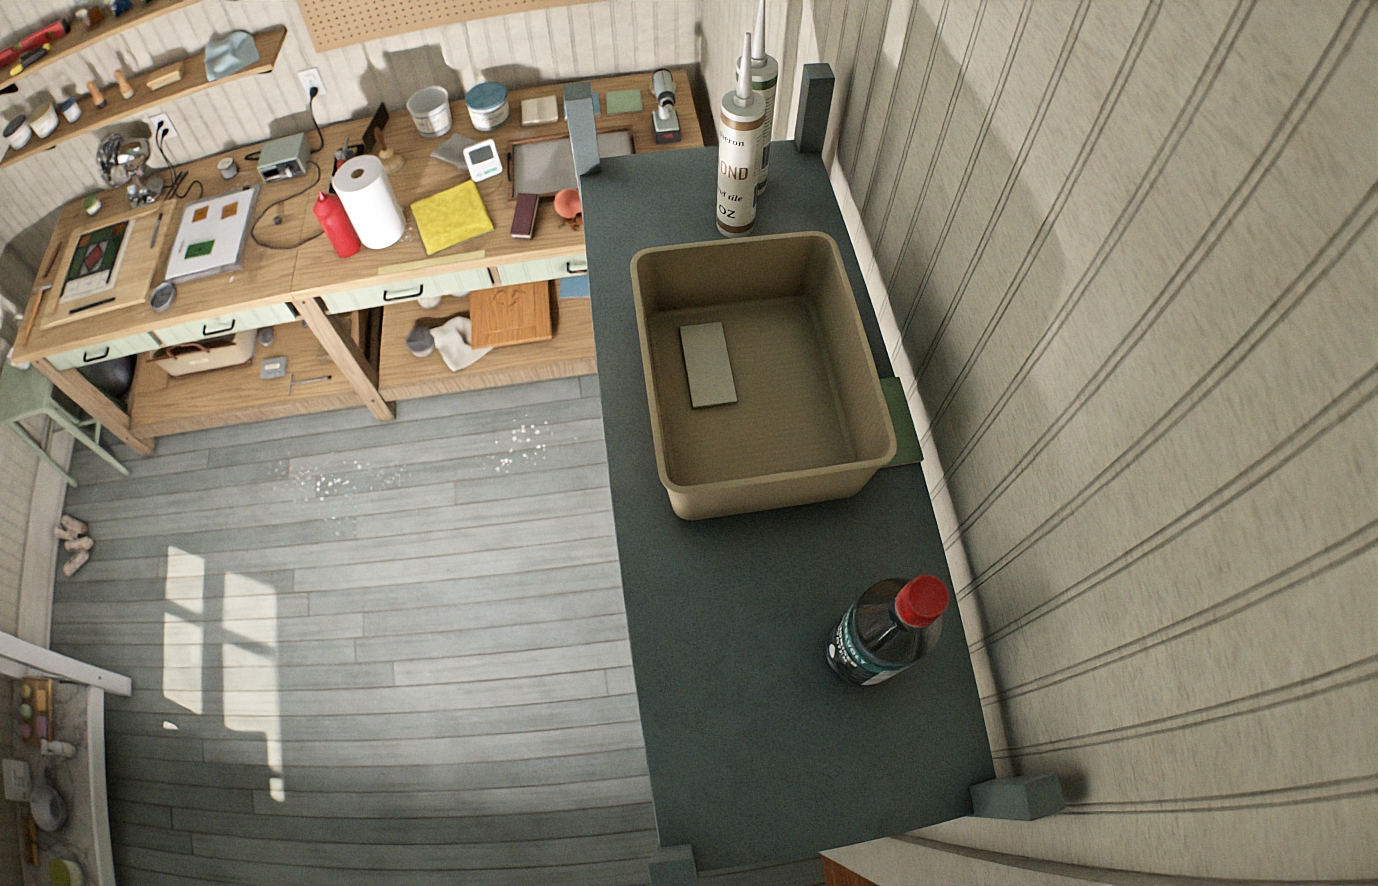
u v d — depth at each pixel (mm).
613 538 2523
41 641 2188
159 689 2198
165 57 1830
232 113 2113
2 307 2208
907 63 766
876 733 712
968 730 710
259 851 1967
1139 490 478
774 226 1002
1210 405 392
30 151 1725
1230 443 376
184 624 2320
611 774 2168
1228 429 377
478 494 2587
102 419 2331
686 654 751
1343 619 281
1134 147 424
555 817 2099
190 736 2131
